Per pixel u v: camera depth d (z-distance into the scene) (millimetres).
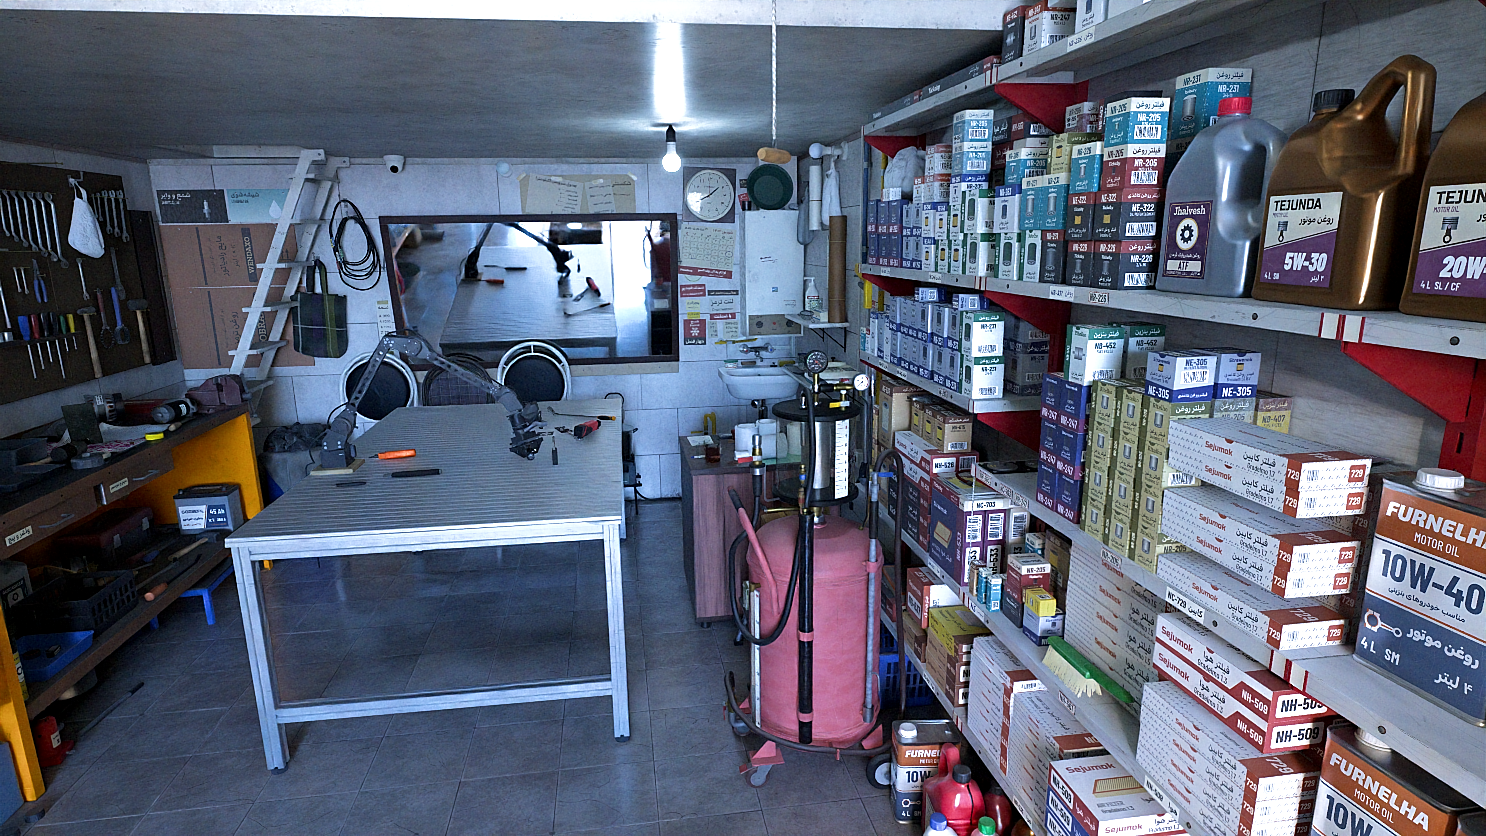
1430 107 998
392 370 4609
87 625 2856
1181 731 1354
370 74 2235
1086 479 1592
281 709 2510
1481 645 952
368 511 2585
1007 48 1821
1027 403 2088
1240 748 1261
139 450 3096
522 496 2710
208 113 2860
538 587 3896
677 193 4782
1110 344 1568
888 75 2366
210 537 3777
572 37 1859
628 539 4497
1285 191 1157
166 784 2518
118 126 3139
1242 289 1259
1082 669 1680
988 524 2192
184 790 2488
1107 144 1470
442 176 4573
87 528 3501
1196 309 1264
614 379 4971
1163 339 1585
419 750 2666
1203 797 1310
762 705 2455
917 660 2568
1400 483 1054
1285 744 1185
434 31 1786
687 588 3859
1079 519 1646
